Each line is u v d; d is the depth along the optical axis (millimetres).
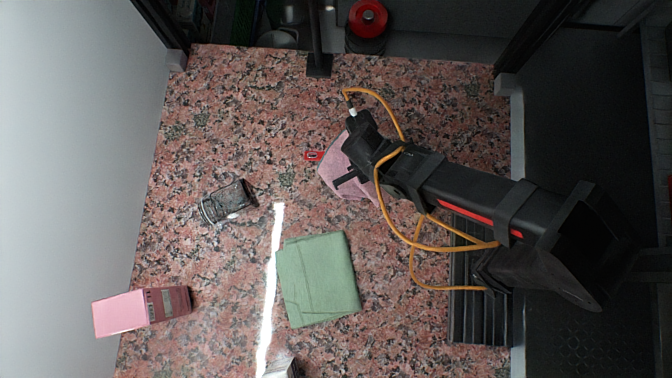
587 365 1502
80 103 625
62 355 629
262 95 902
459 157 866
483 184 451
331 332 795
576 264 363
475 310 761
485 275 639
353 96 899
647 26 1615
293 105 896
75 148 623
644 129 1694
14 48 494
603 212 369
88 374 701
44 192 565
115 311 616
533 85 1742
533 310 1547
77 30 603
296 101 898
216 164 870
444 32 1770
